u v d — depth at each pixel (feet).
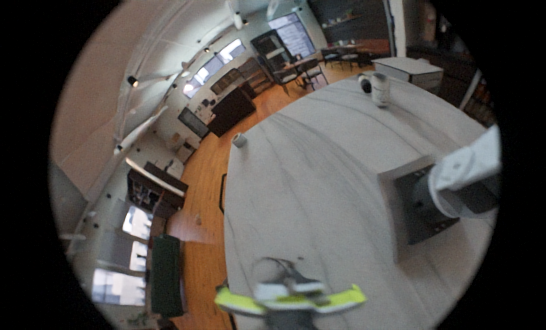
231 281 0.742
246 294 0.606
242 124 10.820
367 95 1.063
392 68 0.979
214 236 4.932
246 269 0.773
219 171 8.111
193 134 18.003
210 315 1.993
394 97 0.786
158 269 2.903
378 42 3.400
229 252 0.961
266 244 0.845
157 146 14.527
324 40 9.165
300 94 8.147
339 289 0.384
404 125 0.618
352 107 1.112
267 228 0.927
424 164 0.374
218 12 2.907
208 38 6.251
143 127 7.342
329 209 0.754
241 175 1.523
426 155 0.398
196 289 3.290
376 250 0.413
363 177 0.718
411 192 0.373
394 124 0.698
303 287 0.298
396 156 0.600
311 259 0.614
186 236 6.437
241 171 1.572
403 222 0.359
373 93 0.819
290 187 1.036
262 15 5.857
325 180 0.890
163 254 3.924
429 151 0.380
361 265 0.415
